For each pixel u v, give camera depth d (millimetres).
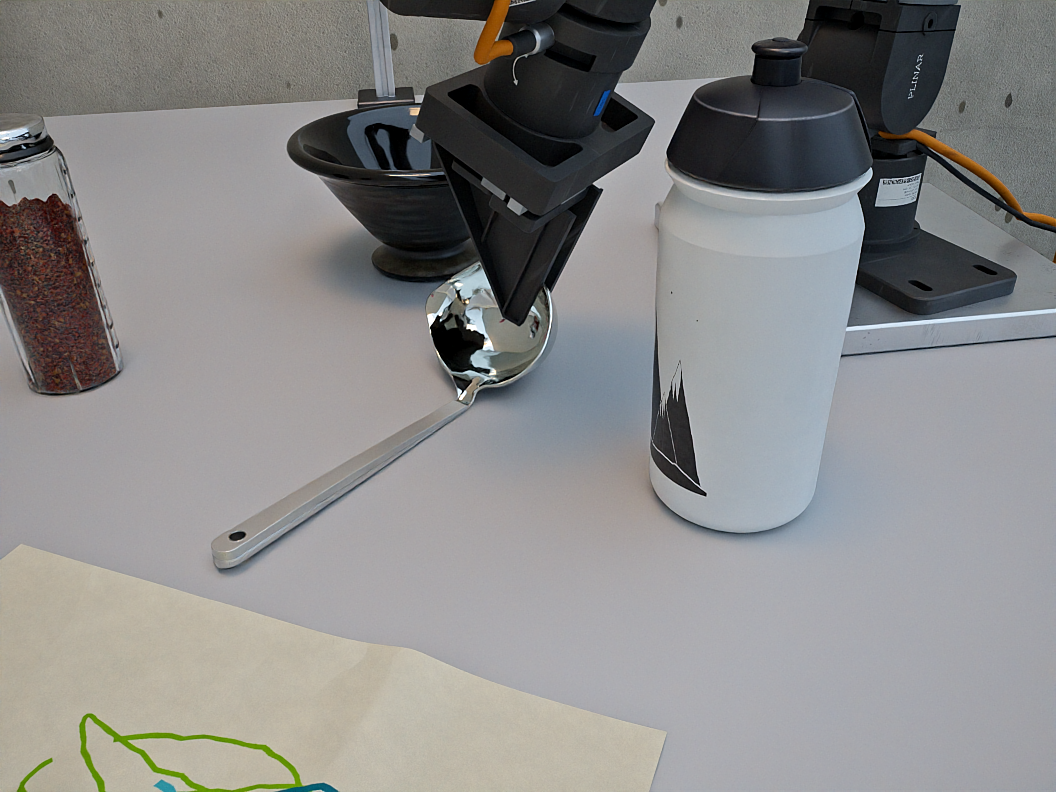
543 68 384
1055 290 530
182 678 323
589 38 370
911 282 524
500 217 454
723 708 308
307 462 434
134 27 1061
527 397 478
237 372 508
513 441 444
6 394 494
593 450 436
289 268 628
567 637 336
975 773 284
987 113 1231
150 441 452
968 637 332
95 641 339
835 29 508
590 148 411
